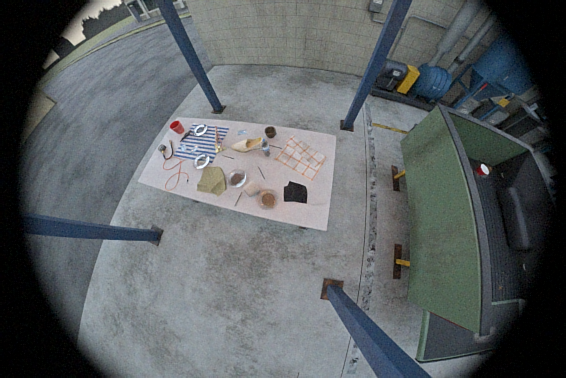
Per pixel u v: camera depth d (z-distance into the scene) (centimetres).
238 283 131.9
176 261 139.4
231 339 108.9
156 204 166.8
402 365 30.7
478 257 49.6
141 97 276.8
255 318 118.1
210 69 298.5
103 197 172.2
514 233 76.4
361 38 200.6
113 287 121.7
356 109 171.8
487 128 84.2
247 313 120.0
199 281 131.8
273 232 152.2
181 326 111.5
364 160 184.7
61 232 56.2
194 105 242.4
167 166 101.4
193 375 90.0
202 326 113.0
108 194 174.2
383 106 229.1
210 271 136.3
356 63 245.6
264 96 241.6
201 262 139.8
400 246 139.7
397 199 162.0
